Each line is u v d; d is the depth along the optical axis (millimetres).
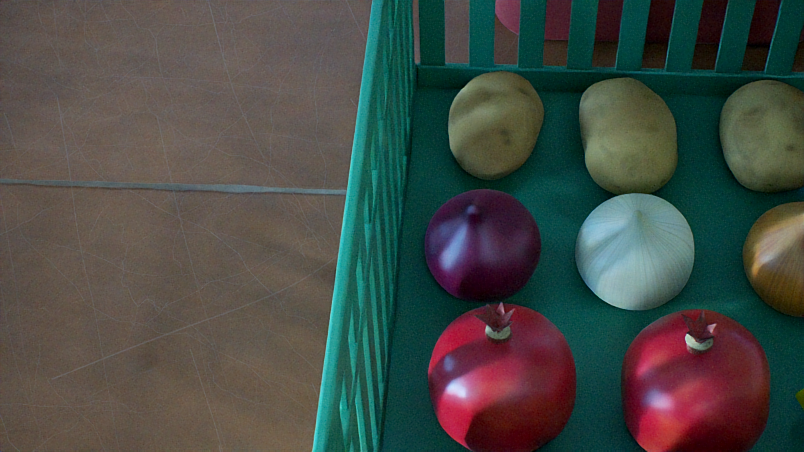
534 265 831
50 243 905
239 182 935
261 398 820
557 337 752
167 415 815
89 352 847
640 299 814
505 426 733
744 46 924
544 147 936
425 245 841
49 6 1063
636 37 925
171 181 938
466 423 741
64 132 972
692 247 822
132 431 808
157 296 873
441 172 924
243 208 920
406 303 853
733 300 845
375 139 684
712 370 723
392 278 830
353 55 1014
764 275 811
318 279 878
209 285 878
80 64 1018
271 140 960
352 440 626
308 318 858
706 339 722
